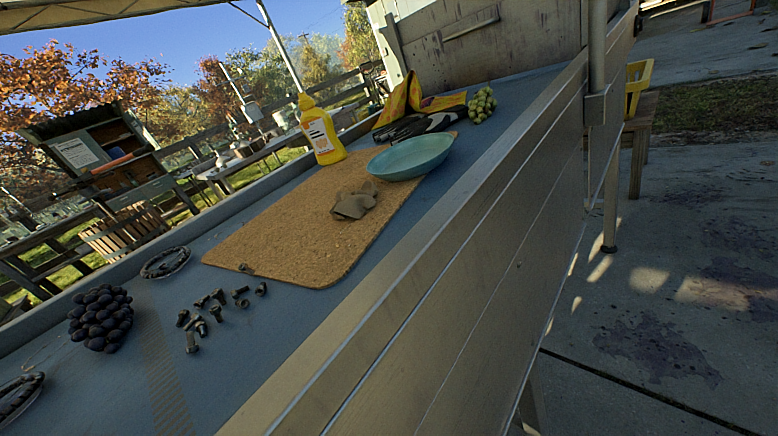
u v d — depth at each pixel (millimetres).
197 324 274
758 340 826
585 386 881
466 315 268
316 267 295
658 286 1059
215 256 425
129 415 217
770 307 879
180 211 4421
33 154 6235
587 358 944
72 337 310
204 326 277
